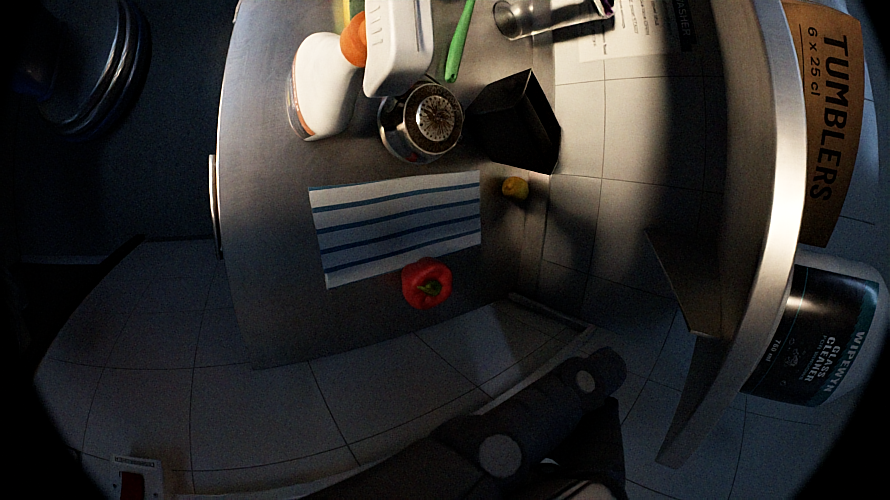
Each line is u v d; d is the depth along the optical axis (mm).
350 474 169
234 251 277
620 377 90
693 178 348
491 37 489
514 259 624
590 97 492
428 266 394
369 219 390
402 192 417
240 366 295
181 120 732
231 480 114
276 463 163
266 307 307
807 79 71
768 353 67
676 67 345
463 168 490
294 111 250
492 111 394
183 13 610
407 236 434
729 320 95
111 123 469
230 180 266
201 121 792
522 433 58
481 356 413
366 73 131
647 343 401
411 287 382
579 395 75
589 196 512
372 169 385
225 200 265
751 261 84
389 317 435
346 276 376
